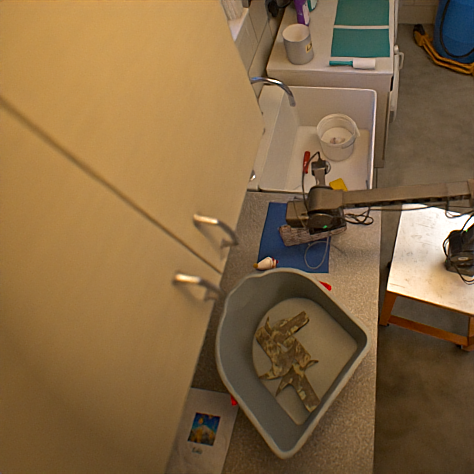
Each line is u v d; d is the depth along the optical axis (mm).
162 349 505
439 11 2743
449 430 1606
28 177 297
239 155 755
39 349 315
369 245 1236
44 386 322
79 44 340
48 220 317
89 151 359
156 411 498
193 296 587
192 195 567
